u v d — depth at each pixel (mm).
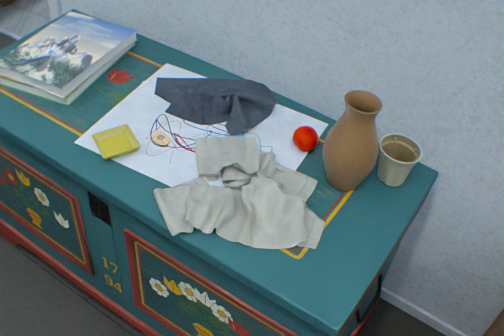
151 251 1216
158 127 1258
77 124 1255
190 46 1539
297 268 1029
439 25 1064
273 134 1262
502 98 1078
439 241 1443
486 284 1427
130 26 1627
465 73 1098
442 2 1026
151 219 1089
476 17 1000
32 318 1607
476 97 1117
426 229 1446
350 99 1044
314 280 1014
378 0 1113
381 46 1185
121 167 1172
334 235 1084
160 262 1223
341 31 1223
